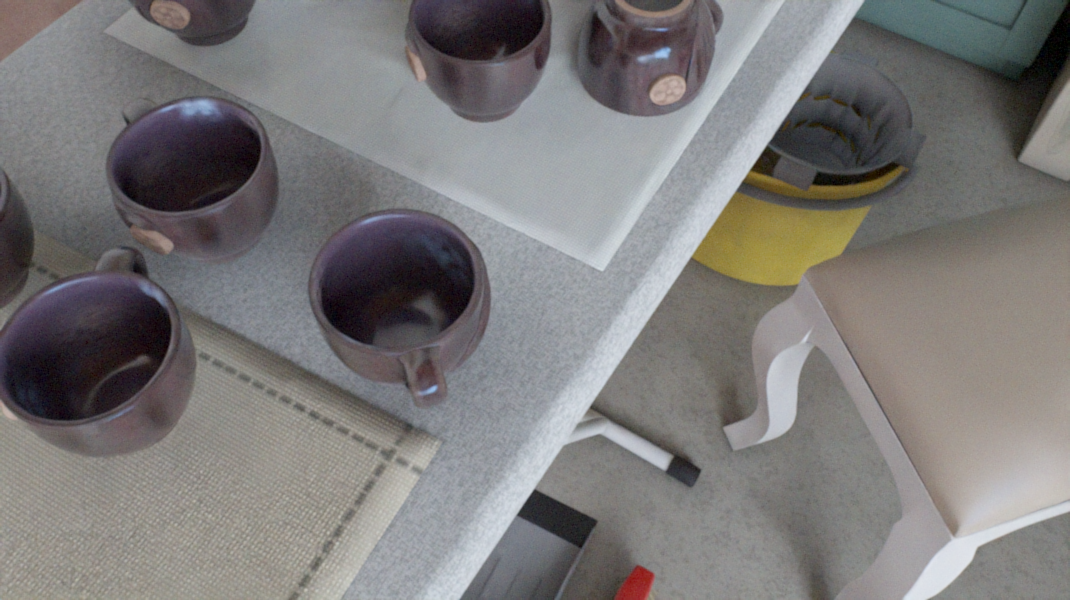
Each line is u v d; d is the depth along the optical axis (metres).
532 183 0.444
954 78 1.714
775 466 1.309
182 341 0.343
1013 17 1.581
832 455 1.318
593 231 0.429
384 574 0.346
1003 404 0.833
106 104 0.472
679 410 1.355
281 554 0.349
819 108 1.381
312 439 0.374
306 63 0.487
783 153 1.238
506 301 0.410
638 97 0.456
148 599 0.340
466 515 0.358
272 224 0.432
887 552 0.939
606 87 0.459
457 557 0.351
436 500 0.361
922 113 1.668
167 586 0.343
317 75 0.482
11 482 0.364
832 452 1.321
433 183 0.444
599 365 0.397
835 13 0.512
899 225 1.534
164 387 0.335
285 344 0.398
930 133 1.642
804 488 1.292
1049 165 1.575
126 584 0.343
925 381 0.865
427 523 0.356
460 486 0.364
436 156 0.453
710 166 0.451
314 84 0.479
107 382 0.378
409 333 0.391
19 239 0.383
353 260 0.382
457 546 0.353
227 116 0.408
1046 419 0.825
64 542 0.351
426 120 0.466
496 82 0.424
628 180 0.445
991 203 1.559
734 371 1.390
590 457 1.316
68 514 0.357
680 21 0.437
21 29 0.760
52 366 0.367
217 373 0.390
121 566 0.347
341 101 0.473
